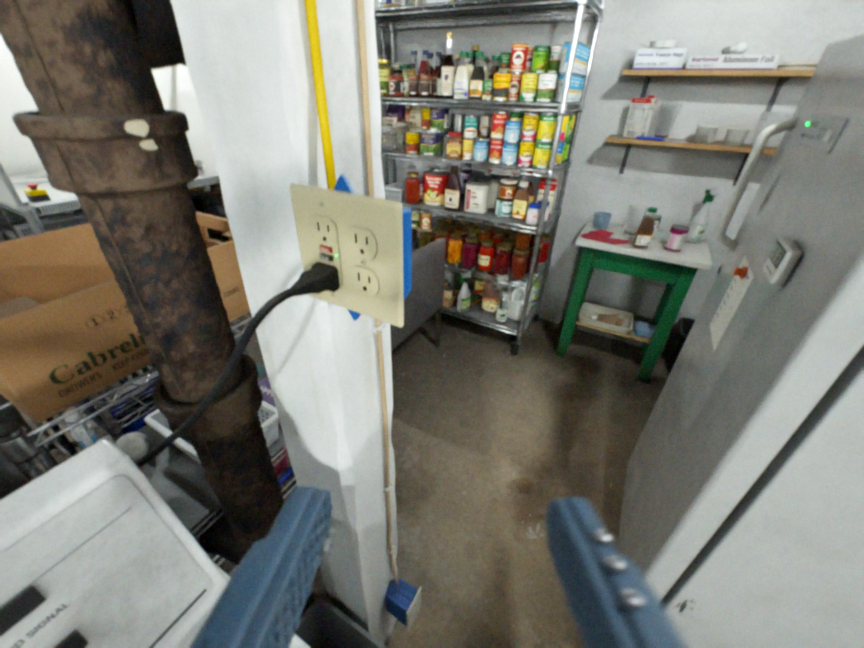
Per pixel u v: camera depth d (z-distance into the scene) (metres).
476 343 2.414
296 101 0.330
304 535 0.091
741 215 1.872
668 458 0.983
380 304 0.367
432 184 2.152
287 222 0.397
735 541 0.715
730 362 0.767
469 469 1.609
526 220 1.953
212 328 0.548
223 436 0.630
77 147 0.373
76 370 0.568
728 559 0.740
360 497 0.668
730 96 1.702
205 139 2.741
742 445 0.626
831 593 0.665
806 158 0.713
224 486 0.691
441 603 1.186
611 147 2.016
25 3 0.326
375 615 0.936
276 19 0.295
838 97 0.660
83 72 0.359
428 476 1.575
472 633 1.122
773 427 0.589
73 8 0.340
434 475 1.580
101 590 0.332
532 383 2.094
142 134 0.390
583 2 1.427
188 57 0.361
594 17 1.813
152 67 0.436
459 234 2.250
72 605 0.317
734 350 0.766
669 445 1.012
